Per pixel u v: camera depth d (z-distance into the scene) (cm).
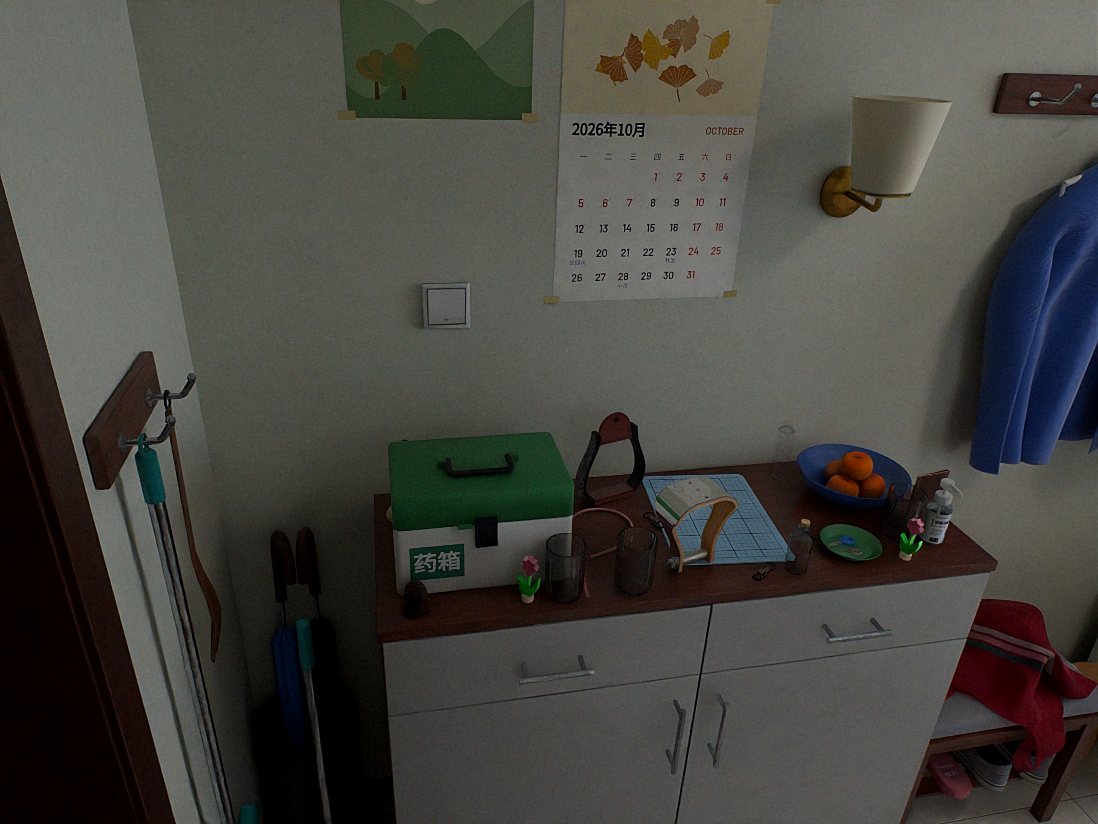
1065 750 185.6
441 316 140.6
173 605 103.3
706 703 140.6
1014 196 154.9
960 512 191.5
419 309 140.1
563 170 134.2
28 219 75.4
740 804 156.3
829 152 142.8
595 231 140.3
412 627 119.2
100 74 98.3
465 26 121.2
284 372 140.2
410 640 120.2
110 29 103.3
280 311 135.1
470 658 124.1
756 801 157.0
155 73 115.6
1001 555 201.6
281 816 163.3
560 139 131.8
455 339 144.1
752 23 129.8
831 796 161.6
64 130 85.6
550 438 136.1
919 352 167.2
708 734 144.6
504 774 138.0
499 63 124.5
